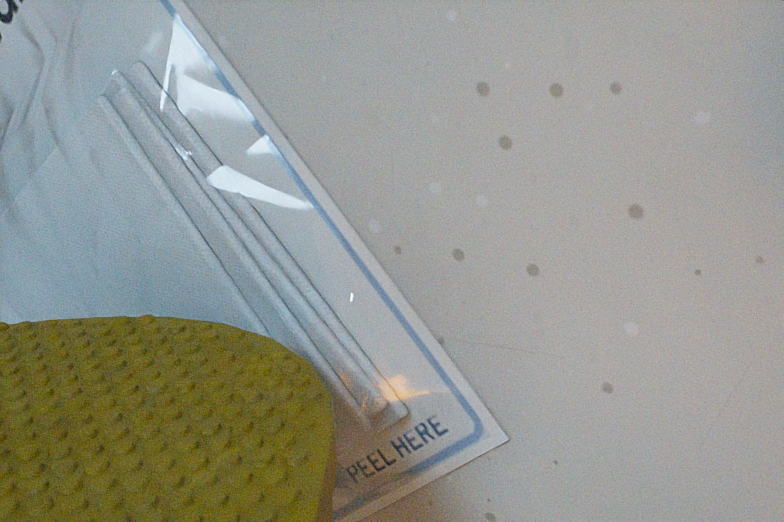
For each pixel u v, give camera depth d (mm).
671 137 133
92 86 190
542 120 142
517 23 139
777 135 125
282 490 120
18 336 169
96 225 188
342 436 176
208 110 176
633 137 136
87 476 127
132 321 173
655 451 152
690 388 145
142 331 169
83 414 141
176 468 128
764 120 126
